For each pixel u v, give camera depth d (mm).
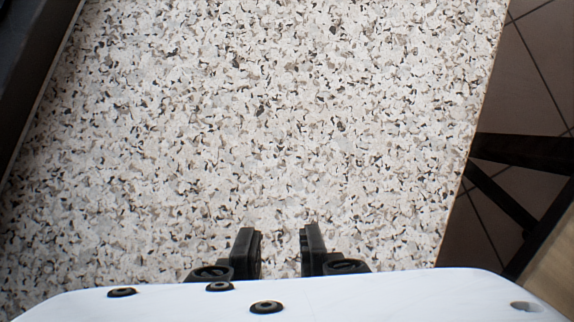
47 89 326
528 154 542
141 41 340
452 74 354
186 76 337
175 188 318
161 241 309
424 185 333
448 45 359
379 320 65
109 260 303
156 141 325
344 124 339
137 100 330
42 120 321
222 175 323
